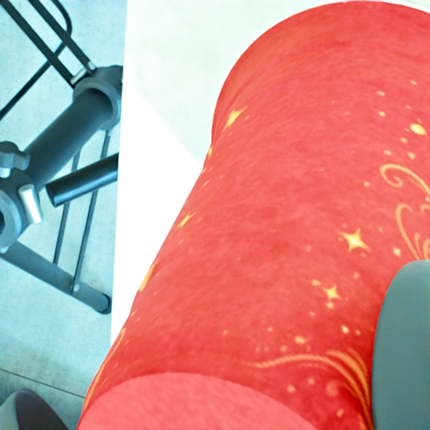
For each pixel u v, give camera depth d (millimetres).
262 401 157
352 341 168
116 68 978
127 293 303
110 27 1146
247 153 207
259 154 204
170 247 193
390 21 233
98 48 1163
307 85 221
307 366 161
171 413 164
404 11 235
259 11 251
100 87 944
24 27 957
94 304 1225
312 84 221
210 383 159
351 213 187
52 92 1210
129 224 292
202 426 163
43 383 1431
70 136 888
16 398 183
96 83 944
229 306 168
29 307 1375
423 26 232
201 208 197
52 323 1374
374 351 150
